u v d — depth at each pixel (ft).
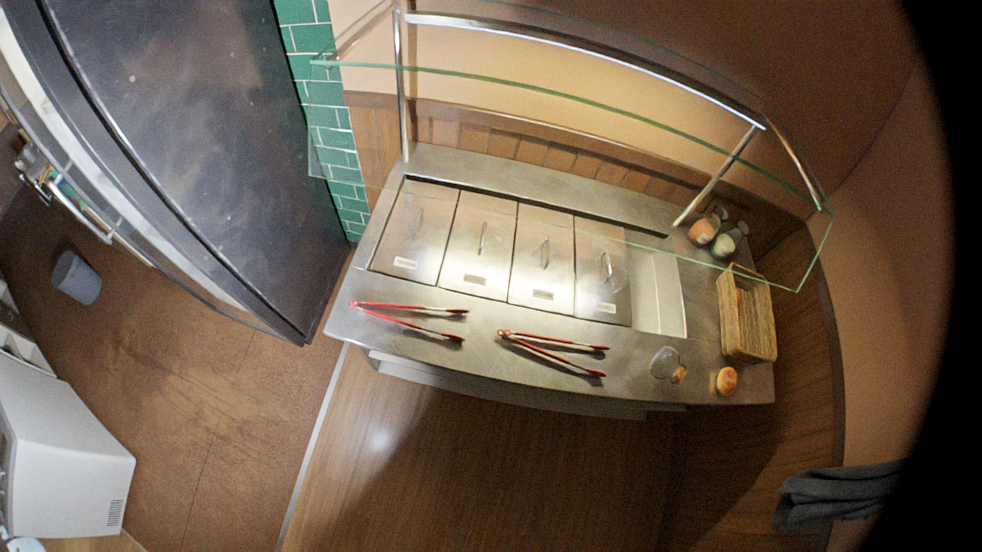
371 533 3.368
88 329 4.835
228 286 2.724
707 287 2.352
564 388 2.000
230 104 2.234
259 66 2.419
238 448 3.974
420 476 3.883
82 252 6.037
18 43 0.486
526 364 2.117
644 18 1.655
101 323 4.959
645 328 2.572
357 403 4.502
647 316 2.637
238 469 3.776
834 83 0.905
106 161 1.278
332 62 1.271
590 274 2.550
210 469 3.704
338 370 4.783
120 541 2.380
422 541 3.302
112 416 3.878
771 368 1.774
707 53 1.599
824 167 1.515
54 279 4.301
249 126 2.550
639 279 2.865
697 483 2.727
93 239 6.284
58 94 0.828
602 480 3.605
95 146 1.173
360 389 4.626
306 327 4.645
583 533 3.143
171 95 1.634
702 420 3.299
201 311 5.286
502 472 3.865
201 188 2.167
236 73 2.179
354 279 2.517
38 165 3.950
